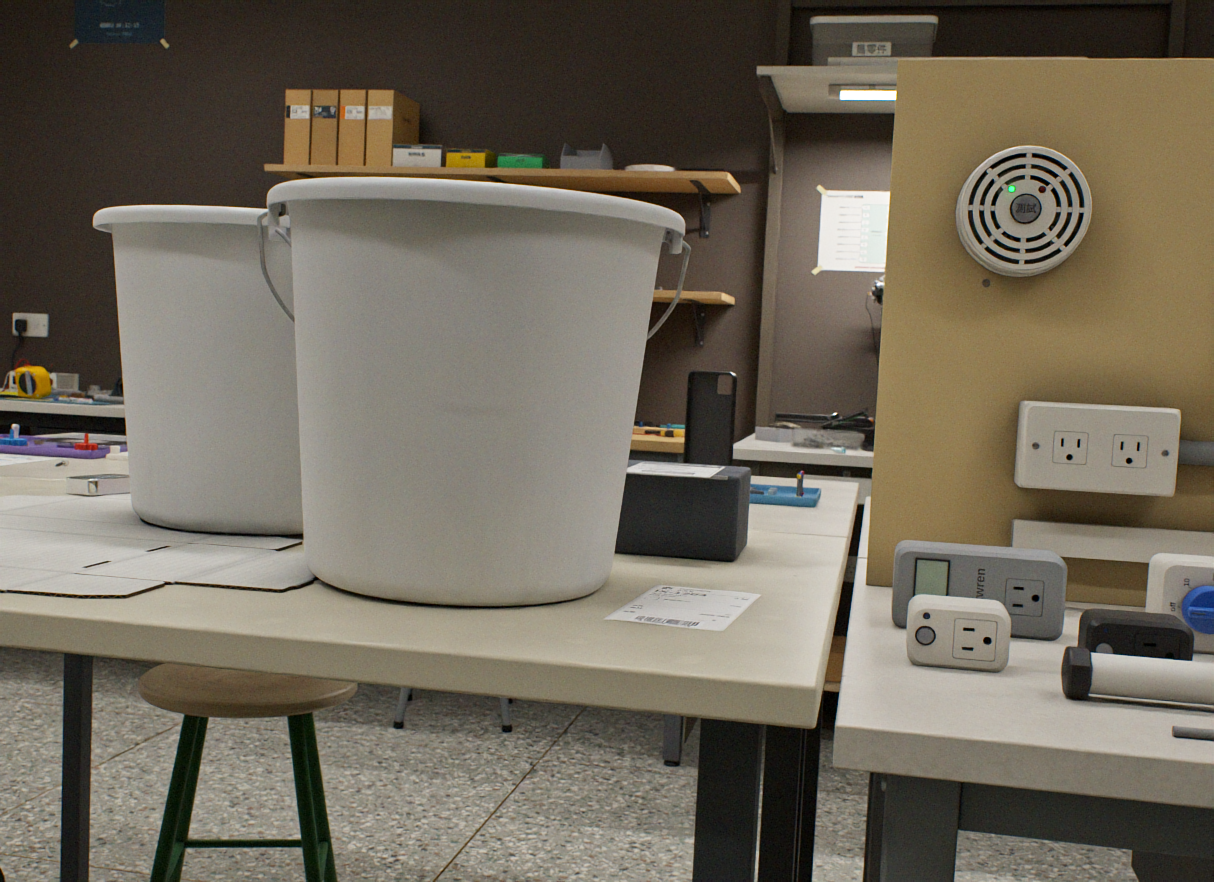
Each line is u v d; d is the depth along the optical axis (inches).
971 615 34.49
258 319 44.75
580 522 36.51
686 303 146.65
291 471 45.95
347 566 36.07
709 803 30.99
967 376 46.12
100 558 40.28
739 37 143.66
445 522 34.95
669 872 98.74
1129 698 32.45
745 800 30.80
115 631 32.52
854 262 142.53
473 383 34.39
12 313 164.29
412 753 124.59
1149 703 32.05
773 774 52.51
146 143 159.08
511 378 34.56
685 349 146.99
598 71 147.11
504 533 35.24
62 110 161.14
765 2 142.85
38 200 162.57
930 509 46.66
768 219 142.43
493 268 33.96
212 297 44.56
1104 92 44.61
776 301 144.58
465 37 150.04
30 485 58.97
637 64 146.15
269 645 31.68
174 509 46.10
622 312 36.27
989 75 45.35
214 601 35.17
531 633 33.00
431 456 34.70
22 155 162.65
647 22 145.64
